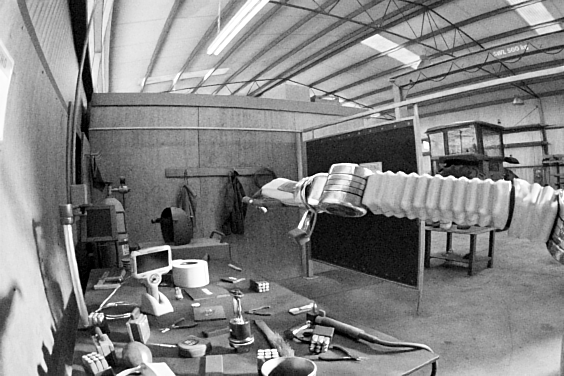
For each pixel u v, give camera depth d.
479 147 7.511
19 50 0.568
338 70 12.110
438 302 2.881
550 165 9.797
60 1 1.150
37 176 0.918
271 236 4.061
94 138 3.115
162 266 1.076
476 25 7.047
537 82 8.841
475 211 0.351
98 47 3.412
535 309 2.250
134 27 5.613
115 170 3.233
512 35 6.908
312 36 8.853
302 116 4.242
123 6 4.586
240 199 3.748
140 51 7.058
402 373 0.609
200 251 2.195
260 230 3.996
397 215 0.429
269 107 4.009
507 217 0.330
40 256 0.864
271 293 1.275
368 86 13.174
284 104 4.101
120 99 3.204
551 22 5.538
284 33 8.118
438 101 13.139
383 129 2.911
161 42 6.905
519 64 8.317
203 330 0.871
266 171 4.002
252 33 7.751
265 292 1.290
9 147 0.617
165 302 1.053
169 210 2.355
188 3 5.244
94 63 3.566
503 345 1.788
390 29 8.459
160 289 1.318
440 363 1.745
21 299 0.590
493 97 11.419
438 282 3.516
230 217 3.713
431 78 4.192
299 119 4.223
